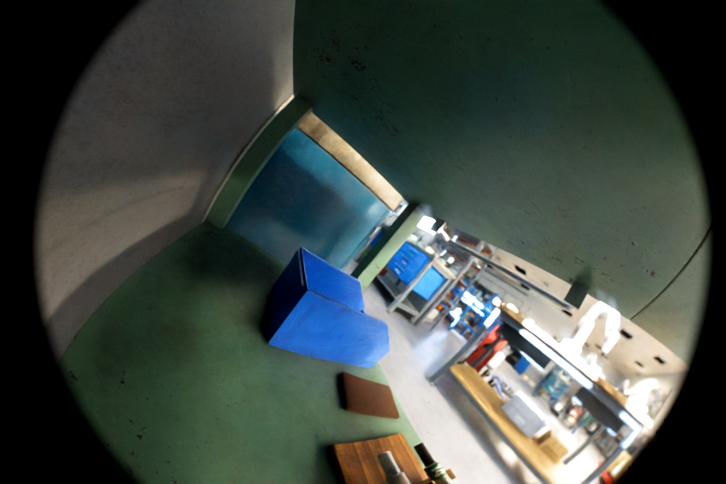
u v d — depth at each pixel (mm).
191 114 153
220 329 191
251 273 352
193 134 190
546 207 158
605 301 142
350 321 278
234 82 186
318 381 238
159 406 56
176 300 161
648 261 53
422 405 908
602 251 113
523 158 137
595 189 85
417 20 77
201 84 127
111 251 104
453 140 196
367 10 83
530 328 928
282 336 240
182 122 146
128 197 113
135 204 134
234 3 54
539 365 867
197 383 108
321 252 745
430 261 2150
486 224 322
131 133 71
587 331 652
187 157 215
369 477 111
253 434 105
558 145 93
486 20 50
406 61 127
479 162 196
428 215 572
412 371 1259
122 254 133
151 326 106
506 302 7735
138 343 79
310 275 384
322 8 92
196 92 130
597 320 3132
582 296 173
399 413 265
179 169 212
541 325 5861
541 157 117
